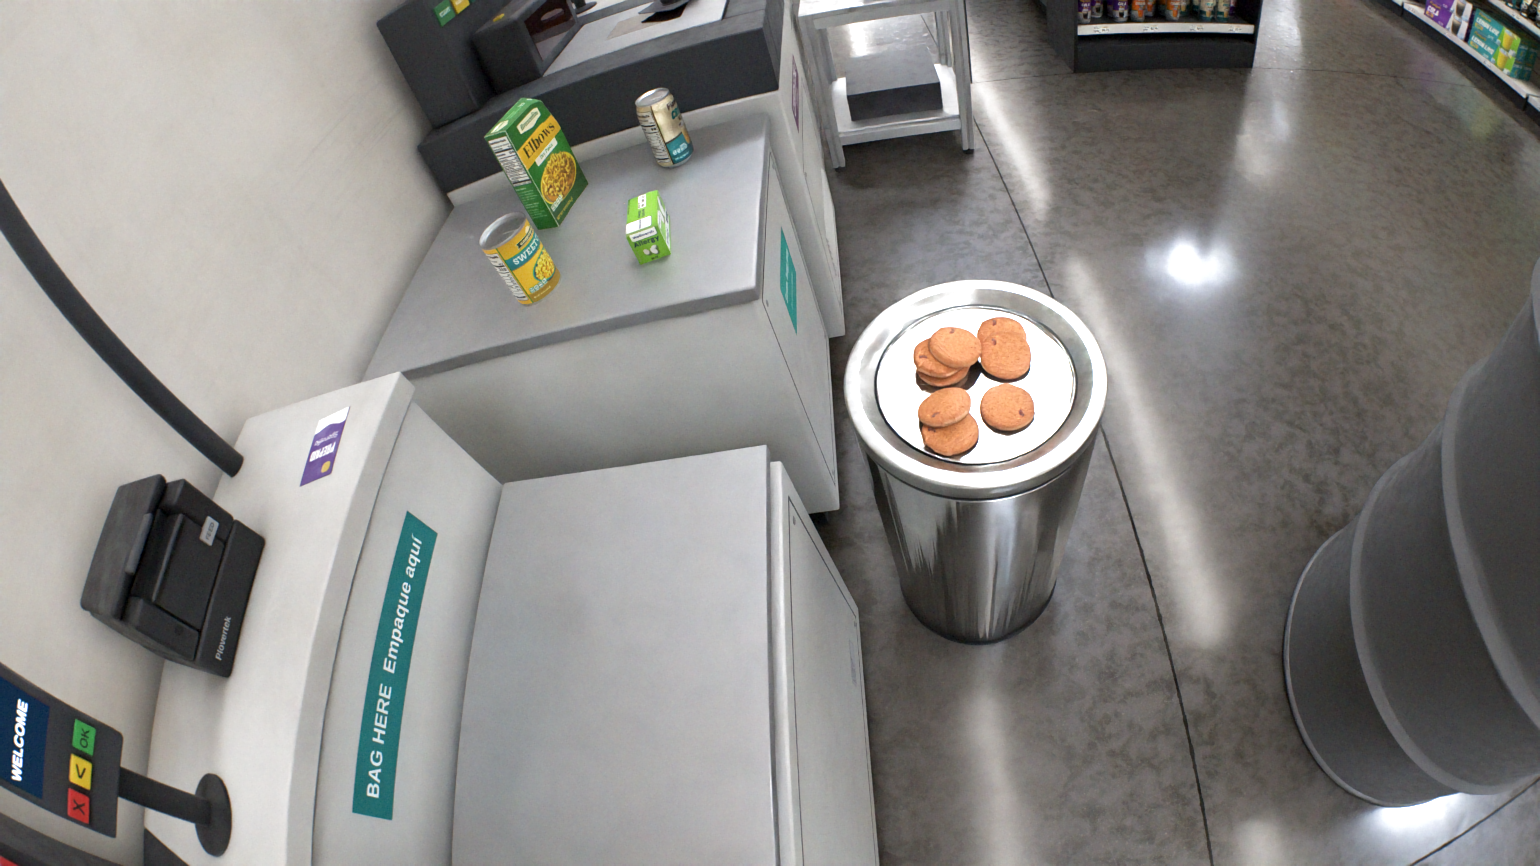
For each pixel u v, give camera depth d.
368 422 0.498
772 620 0.578
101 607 0.249
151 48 0.352
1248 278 1.500
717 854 0.417
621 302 0.766
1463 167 1.667
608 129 1.004
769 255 0.908
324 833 0.301
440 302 0.870
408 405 0.542
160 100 0.393
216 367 0.532
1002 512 0.665
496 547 0.629
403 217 0.945
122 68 0.312
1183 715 0.937
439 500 0.574
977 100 2.246
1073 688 1.013
